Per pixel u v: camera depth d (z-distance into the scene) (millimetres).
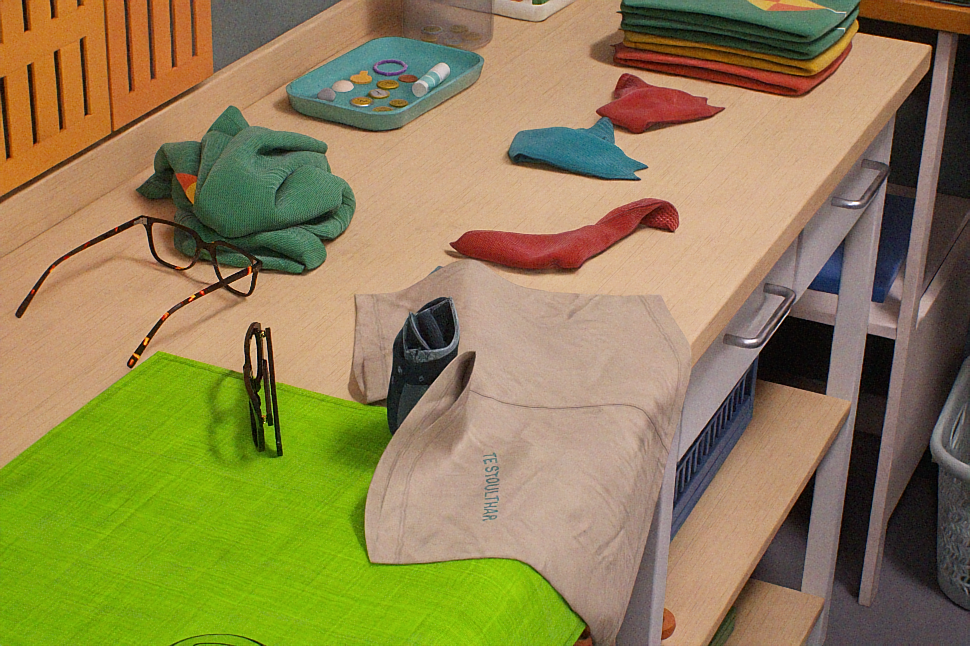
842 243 2731
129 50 1837
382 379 1493
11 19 1628
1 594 1262
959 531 2914
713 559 2138
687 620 2037
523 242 1722
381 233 1769
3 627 1230
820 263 2118
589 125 2016
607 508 1419
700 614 2047
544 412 1487
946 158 2940
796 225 1848
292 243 1687
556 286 1684
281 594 1271
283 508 1360
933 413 2895
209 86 1952
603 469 1428
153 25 1826
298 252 1685
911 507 2985
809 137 2005
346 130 1985
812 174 1919
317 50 2142
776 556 2858
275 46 2057
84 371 1528
